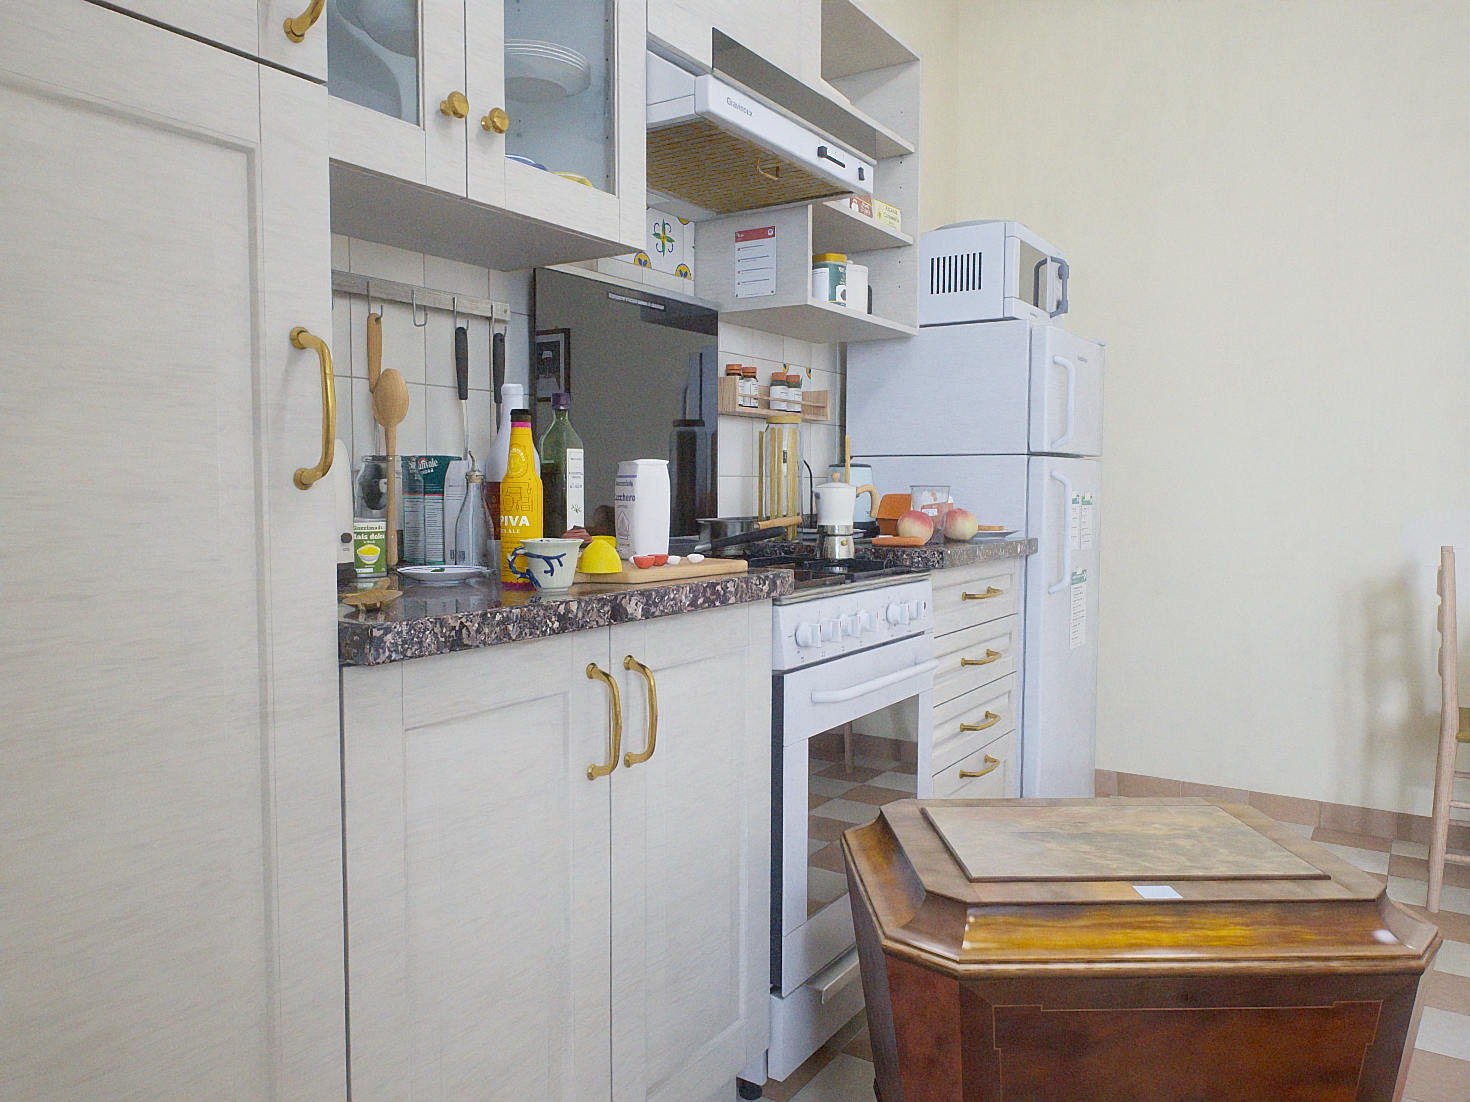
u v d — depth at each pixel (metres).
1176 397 3.410
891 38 2.626
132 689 0.863
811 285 2.326
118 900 0.860
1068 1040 1.274
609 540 1.773
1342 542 3.176
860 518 2.743
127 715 0.860
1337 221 3.144
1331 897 1.322
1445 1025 2.055
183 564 0.894
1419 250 3.037
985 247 2.797
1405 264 3.057
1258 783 3.333
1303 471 3.224
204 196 0.898
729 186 2.180
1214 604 3.378
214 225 0.907
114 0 0.831
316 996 1.016
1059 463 2.769
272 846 0.974
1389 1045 1.289
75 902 0.832
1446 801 2.572
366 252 1.723
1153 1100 1.294
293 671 0.983
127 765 0.862
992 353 2.760
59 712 0.818
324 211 0.993
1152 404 3.451
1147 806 1.672
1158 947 1.279
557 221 1.613
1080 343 2.884
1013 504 2.748
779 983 1.739
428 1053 1.141
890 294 2.833
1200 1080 1.290
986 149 3.709
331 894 1.026
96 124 0.830
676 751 1.492
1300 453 3.226
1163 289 3.416
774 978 1.744
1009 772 2.686
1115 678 3.556
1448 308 3.006
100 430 0.835
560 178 1.621
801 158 1.972
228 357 0.924
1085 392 2.942
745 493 2.692
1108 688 3.570
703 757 1.548
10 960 0.795
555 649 1.277
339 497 1.402
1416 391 3.057
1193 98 3.340
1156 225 3.418
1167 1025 1.275
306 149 0.975
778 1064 1.734
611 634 1.363
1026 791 2.766
